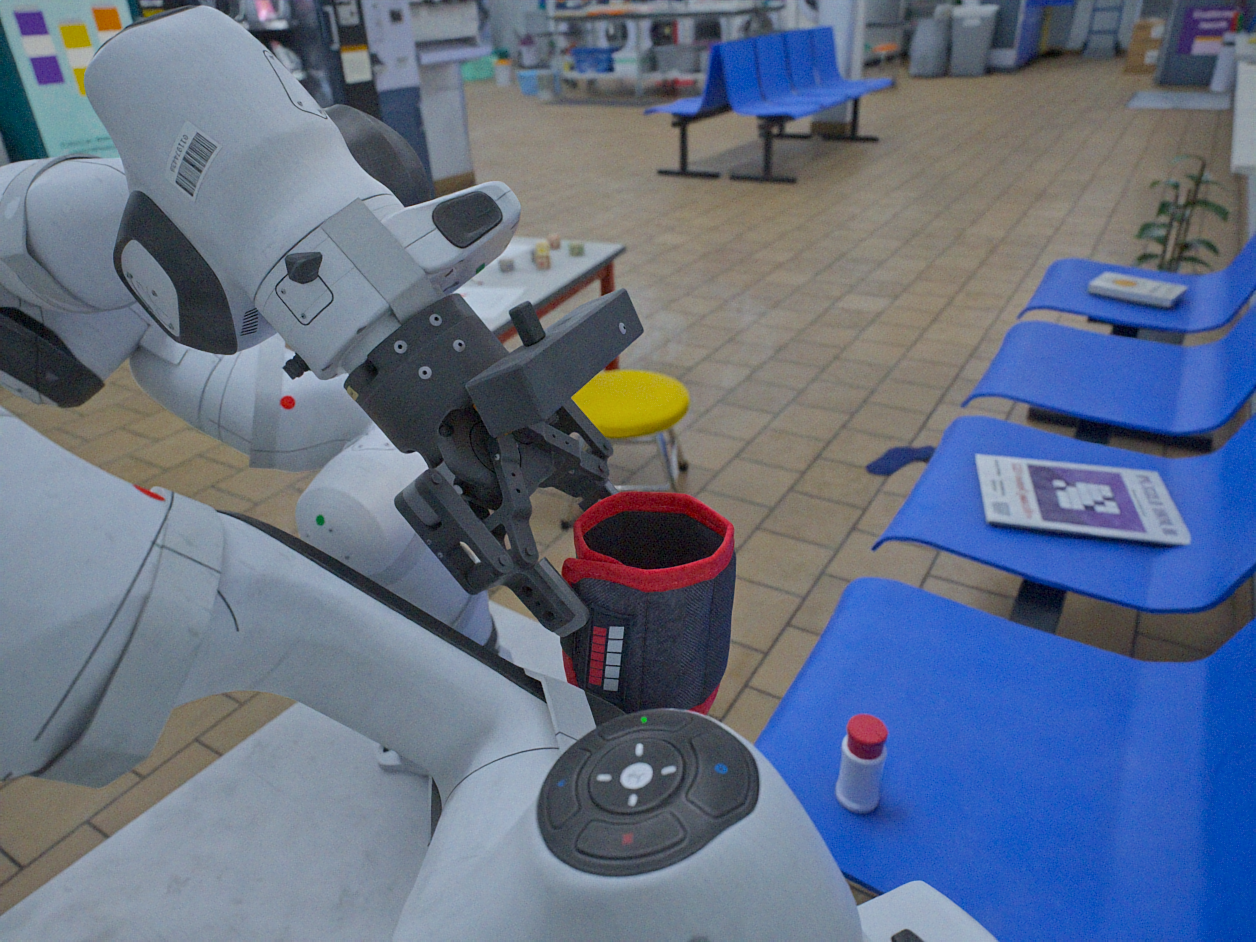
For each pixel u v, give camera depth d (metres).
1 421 0.270
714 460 2.412
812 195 5.289
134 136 0.391
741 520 2.137
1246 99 4.190
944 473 1.428
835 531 2.076
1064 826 0.847
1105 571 1.195
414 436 0.413
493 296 2.169
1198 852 0.783
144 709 0.267
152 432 2.740
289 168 0.391
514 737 0.372
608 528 0.466
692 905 0.245
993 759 0.921
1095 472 1.402
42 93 3.081
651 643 0.417
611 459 2.444
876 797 0.859
